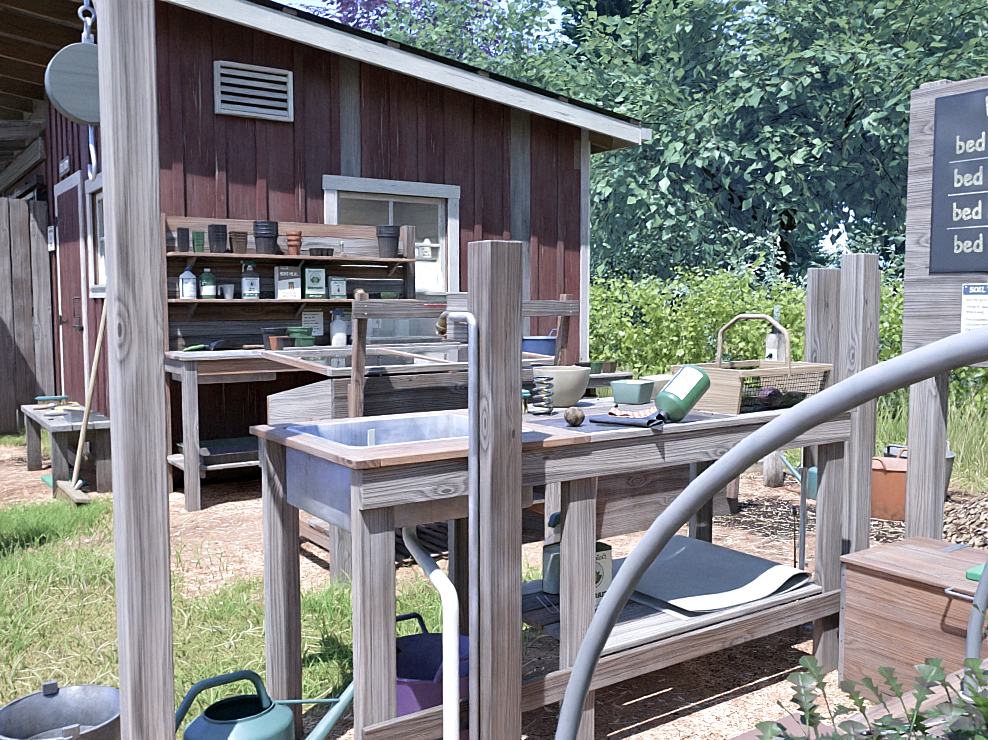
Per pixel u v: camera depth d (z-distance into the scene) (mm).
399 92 6503
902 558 2737
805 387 2831
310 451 2084
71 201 6989
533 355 4520
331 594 3477
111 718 2038
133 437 1774
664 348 10779
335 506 2129
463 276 6905
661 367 10670
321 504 2196
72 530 4683
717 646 2583
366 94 6341
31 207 7840
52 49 6940
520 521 2032
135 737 1813
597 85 13873
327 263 6186
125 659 1810
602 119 7190
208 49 5731
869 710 1341
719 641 2587
